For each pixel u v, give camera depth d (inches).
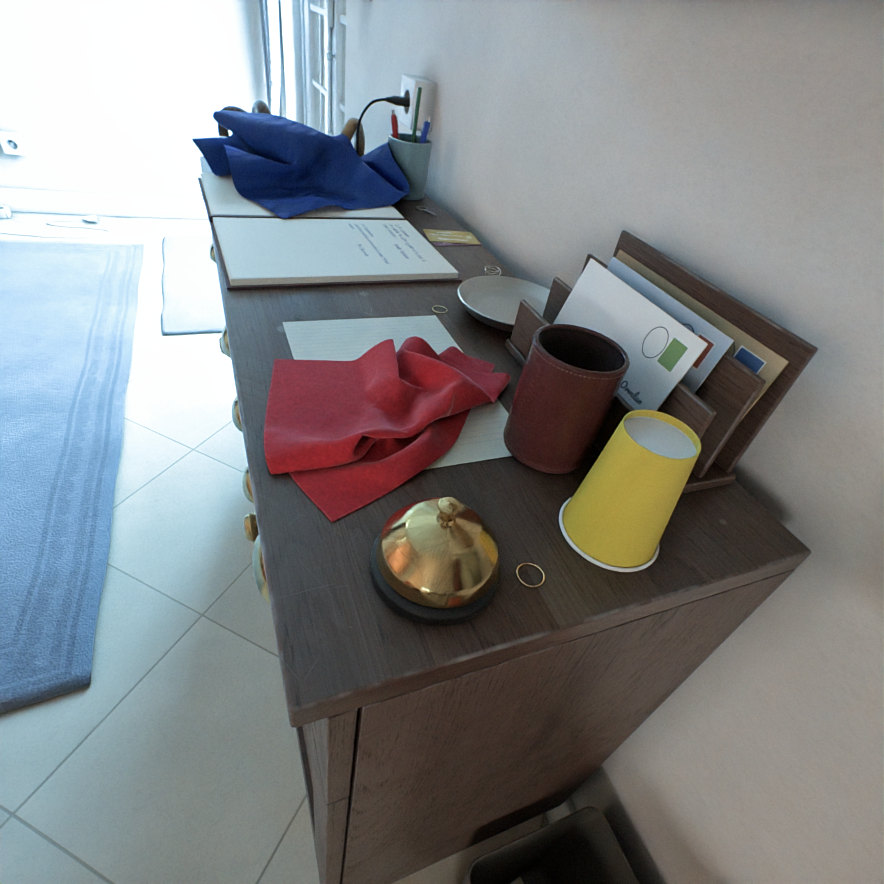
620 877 27.33
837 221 15.41
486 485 16.15
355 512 14.55
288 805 35.27
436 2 36.99
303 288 24.63
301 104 99.85
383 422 17.09
